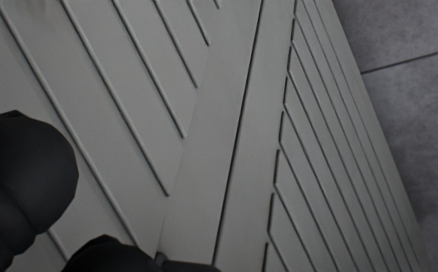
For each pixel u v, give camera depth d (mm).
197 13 487
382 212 824
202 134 449
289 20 698
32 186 99
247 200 484
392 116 1004
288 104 613
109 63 365
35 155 100
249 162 506
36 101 302
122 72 374
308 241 565
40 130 103
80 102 332
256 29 608
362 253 699
